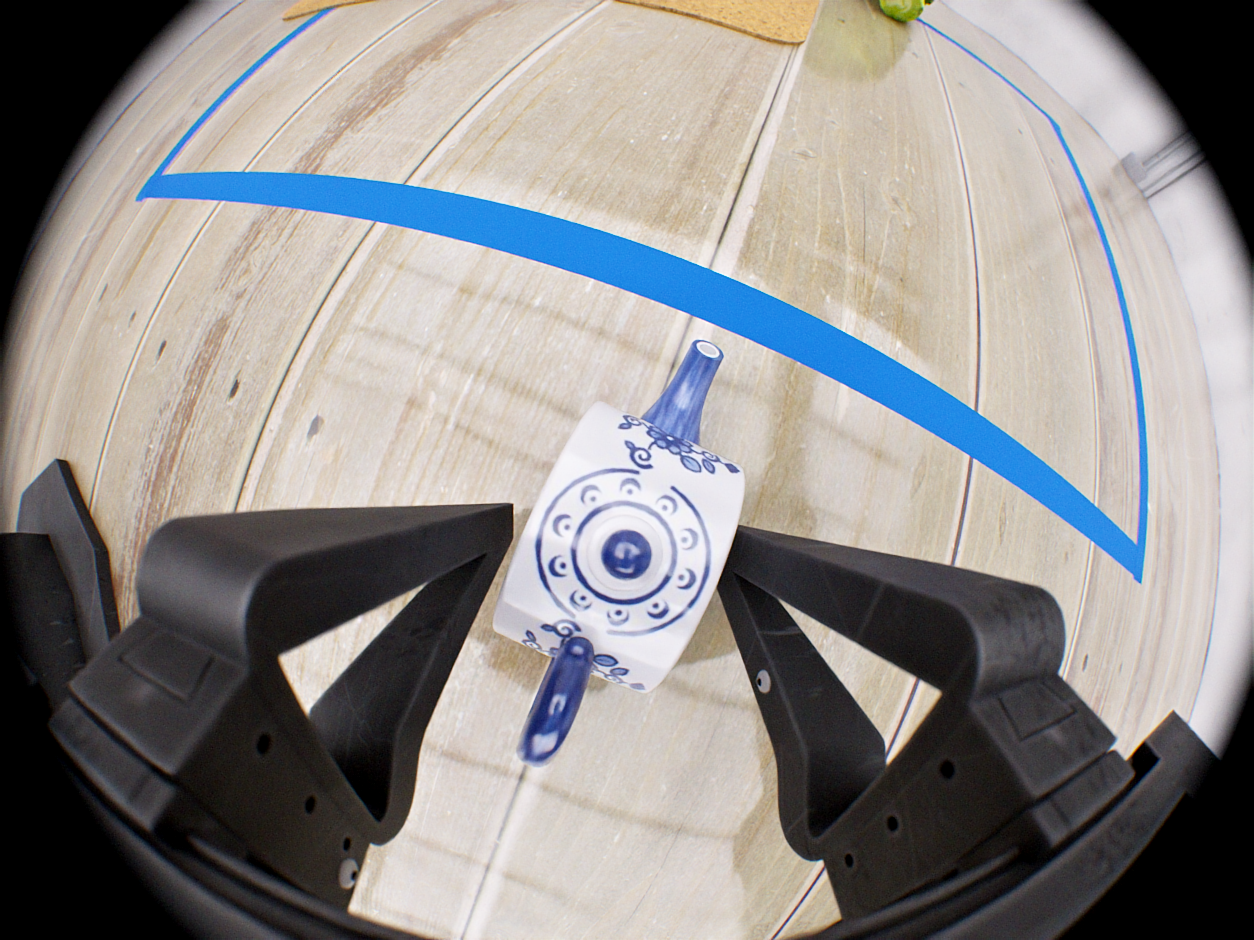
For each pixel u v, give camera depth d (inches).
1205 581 6.27
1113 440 5.79
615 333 4.80
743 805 4.15
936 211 5.86
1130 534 5.55
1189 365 7.80
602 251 4.94
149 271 4.19
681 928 3.74
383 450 4.35
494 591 4.27
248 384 4.24
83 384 3.69
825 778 2.03
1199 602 6.06
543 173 5.07
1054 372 5.70
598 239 4.96
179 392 4.07
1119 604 5.26
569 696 2.74
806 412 4.90
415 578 2.12
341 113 5.01
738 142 5.52
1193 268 8.29
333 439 4.30
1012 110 7.90
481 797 3.88
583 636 3.19
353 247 4.65
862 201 5.61
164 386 4.03
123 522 3.62
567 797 3.99
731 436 4.76
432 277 4.69
